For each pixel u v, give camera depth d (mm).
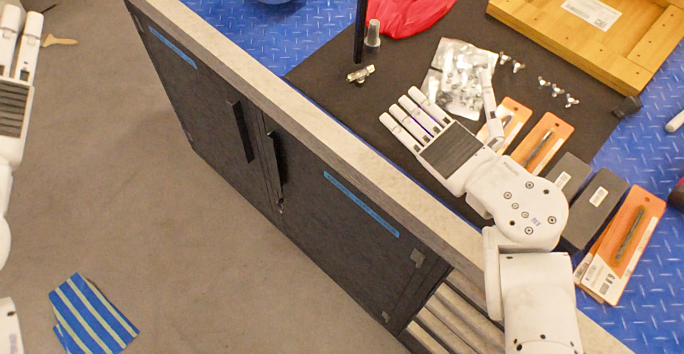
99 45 2062
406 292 1040
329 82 813
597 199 670
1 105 417
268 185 1282
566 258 519
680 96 821
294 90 804
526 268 522
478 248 665
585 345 601
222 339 1448
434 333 1008
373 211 871
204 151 1591
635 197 704
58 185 1707
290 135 920
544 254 536
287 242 1615
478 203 587
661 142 770
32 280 1528
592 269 644
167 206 1674
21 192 1689
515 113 786
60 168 1743
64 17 2145
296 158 982
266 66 834
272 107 808
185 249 1594
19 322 1460
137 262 1567
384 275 1076
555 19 870
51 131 1826
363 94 802
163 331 1456
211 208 1674
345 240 1113
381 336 1464
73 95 1918
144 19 1101
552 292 497
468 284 745
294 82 812
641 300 635
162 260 1572
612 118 788
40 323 1460
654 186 727
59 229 1620
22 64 449
